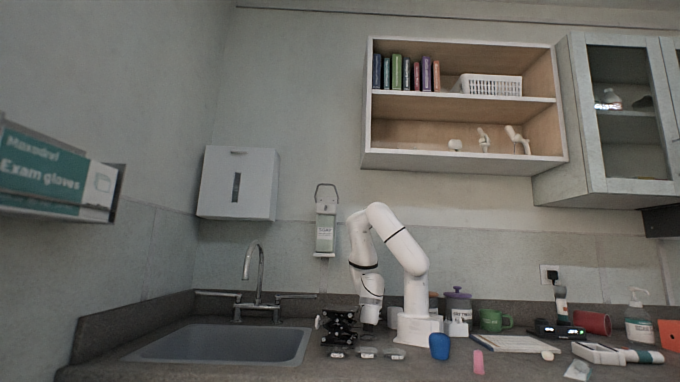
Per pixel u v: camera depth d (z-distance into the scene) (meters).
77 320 0.699
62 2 0.629
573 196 1.136
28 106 0.570
